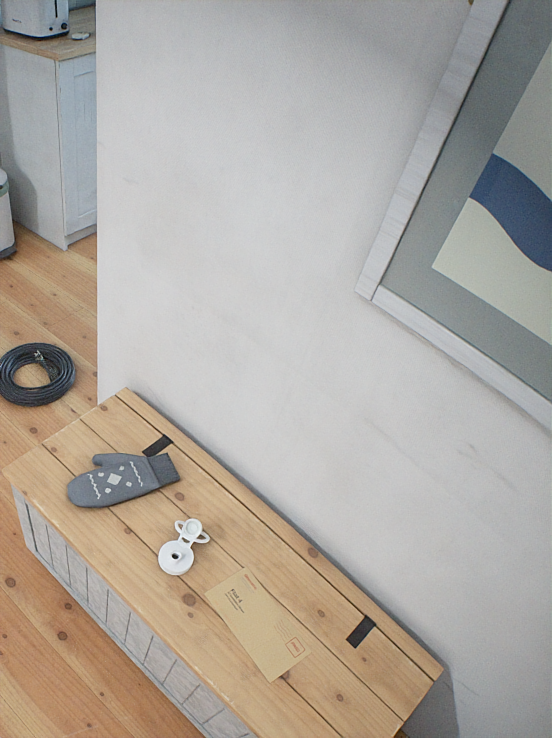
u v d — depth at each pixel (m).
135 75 0.732
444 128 0.456
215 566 1.096
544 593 0.708
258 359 0.948
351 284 0.696
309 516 1.101
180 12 0.607
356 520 0.987
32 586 1.563
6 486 1.731
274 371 0.934
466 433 0.683
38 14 1.579
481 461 0.687
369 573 1.042
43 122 1.880
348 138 0.563
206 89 0.662
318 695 0.957
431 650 1.006
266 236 0.759
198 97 0.681
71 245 2.383
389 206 0.558
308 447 0.981
